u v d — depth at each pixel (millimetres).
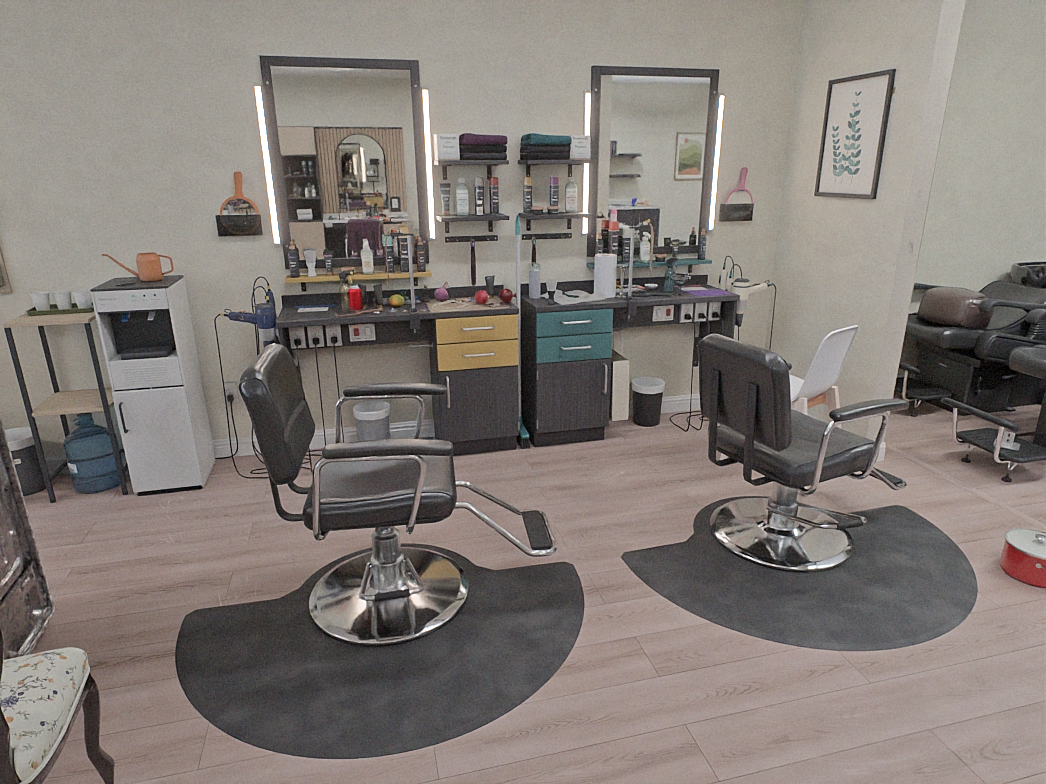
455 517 3108
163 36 3088
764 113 3930
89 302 3218
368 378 3838
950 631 2335
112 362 3101
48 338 3363
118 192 3239
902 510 3126
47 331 3352
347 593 2479
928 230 4475
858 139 3463
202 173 3303
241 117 3269
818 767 1813
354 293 3403
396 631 2291
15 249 3207
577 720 1971
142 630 2365
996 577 2636
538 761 1837
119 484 3450
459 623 2376
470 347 3517
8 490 2222
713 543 2865
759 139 3974
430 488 2207
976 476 3480
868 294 3503
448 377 3539
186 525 3053
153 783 1778
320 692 2069
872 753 1855
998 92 4277
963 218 4515
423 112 3439
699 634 2327
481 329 3461
